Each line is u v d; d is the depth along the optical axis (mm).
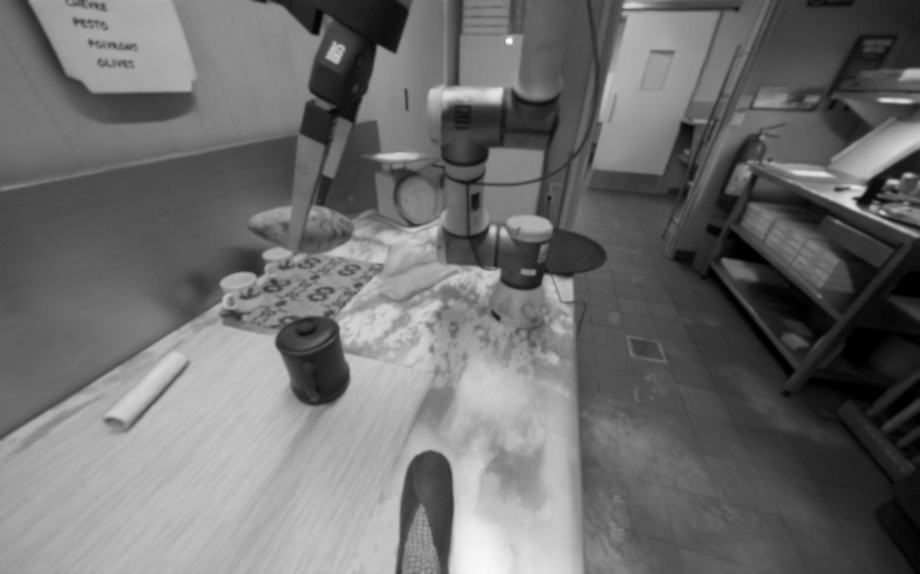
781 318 1968
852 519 1213
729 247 2627
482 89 426
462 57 1999
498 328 673
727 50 3902
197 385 528
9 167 442
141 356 581
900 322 1416
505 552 352
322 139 240
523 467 431
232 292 658
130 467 415
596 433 1485
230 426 468
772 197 2573
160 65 572
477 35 1922
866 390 1744
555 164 2856
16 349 444
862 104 1923
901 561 1108
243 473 413
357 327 664
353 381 543
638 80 4223
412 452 444
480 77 2029
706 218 2772
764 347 2016
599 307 2334
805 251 1761
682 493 1275
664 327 2158
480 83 2046
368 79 292
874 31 1996
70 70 467
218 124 703
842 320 1440
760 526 1186
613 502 1241
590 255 973
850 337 1732
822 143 2328
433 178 1971
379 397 517
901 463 1290
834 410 1628
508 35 1884
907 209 1358
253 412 488
